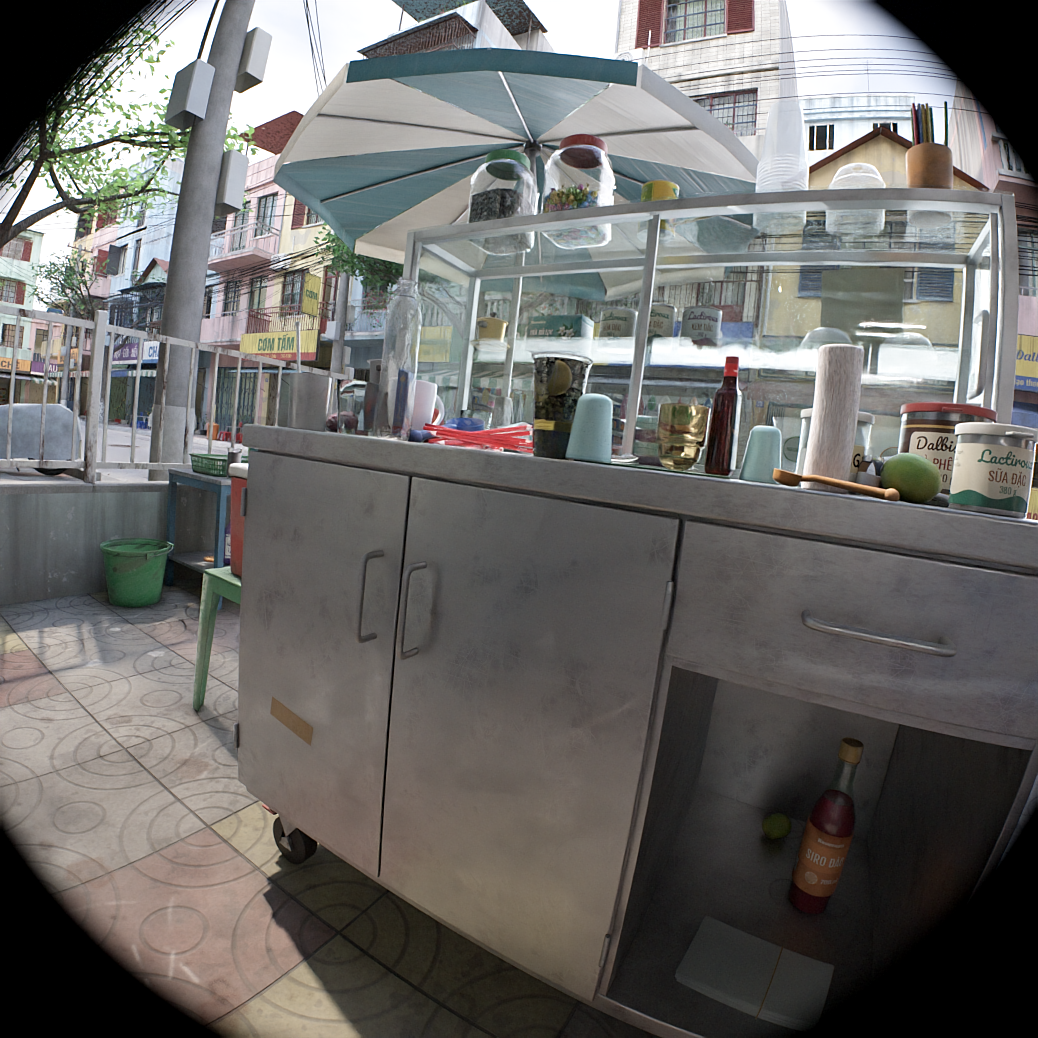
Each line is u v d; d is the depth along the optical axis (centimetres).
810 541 47.9
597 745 58.8
